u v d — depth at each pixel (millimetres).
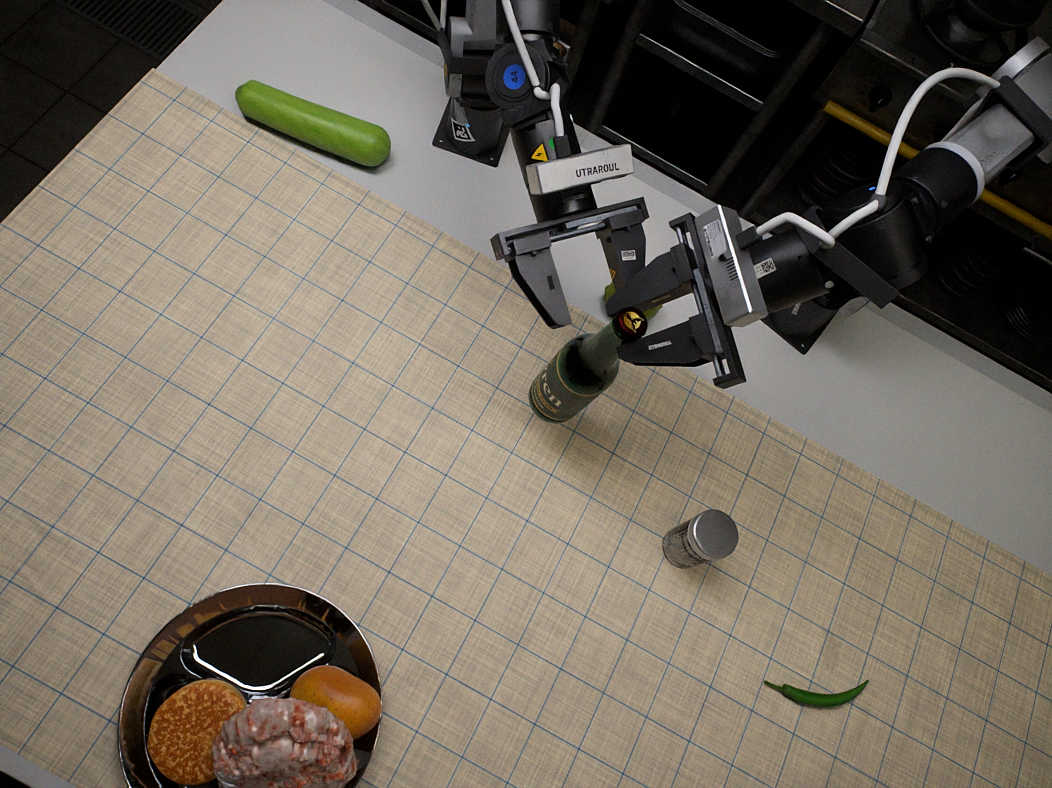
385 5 1972
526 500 916
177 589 815
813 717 896
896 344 1090
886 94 1503
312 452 888
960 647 958
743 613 921
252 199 976
